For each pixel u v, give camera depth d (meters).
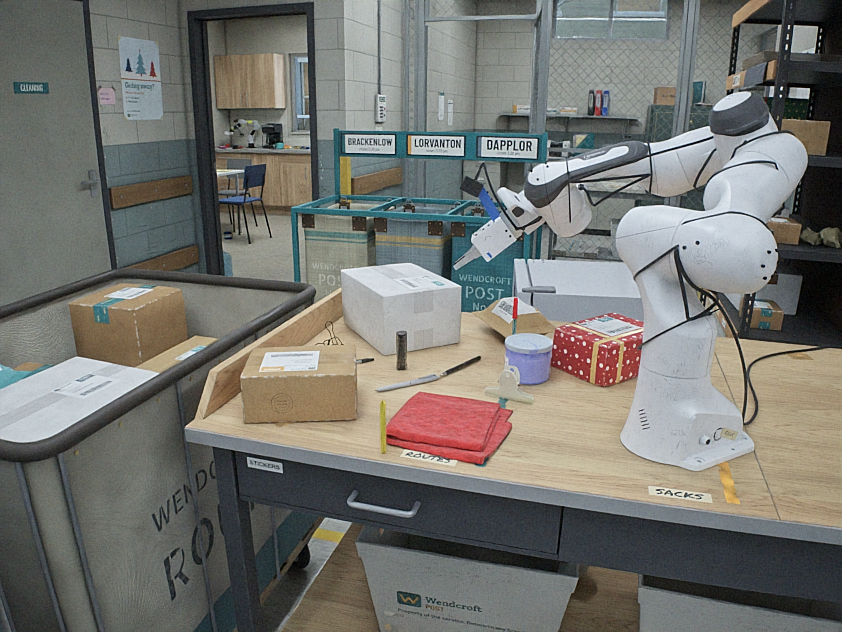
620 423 1.113
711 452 0.995
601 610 1.527
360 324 1.513
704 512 0.863
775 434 1.072
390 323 1.393
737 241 0.836
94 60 3.683
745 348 1.481
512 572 1.263
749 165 0.949
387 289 1.416
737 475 0.947
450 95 6.896
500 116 8.057
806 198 3.383
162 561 1.178
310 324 1.496
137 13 3.975
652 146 1.224
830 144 3.040
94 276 1.834
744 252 0.827
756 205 0.905
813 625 1.108
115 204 3.978
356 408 1.110
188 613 1.281
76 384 1.232
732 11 6.951
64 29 3.417
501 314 1.508
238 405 1.165
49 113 3.404
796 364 1.385
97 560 1.020
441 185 6.902
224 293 1.851
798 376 1.319
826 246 2.596
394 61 5.074
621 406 1.179
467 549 1.651
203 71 4.535
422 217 2.858
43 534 0.944
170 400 1.182
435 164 6.583
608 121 7.714
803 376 1.319
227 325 1.884
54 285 3.587
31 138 3.309
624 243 0.983
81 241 3.755
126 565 1.085
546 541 0.993
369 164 4.785
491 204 1.442
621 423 1.113
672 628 1.224
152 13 4.110
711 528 0.911
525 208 1.394
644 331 0.990
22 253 3.344
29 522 0.923
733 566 0.920
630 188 5.183
